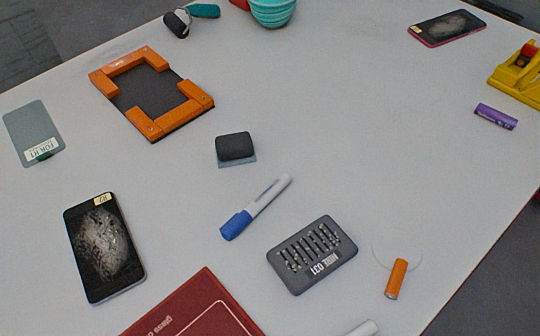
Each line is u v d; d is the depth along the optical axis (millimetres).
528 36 742
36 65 1707
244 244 493
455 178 545
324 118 625
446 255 476
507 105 629
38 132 626
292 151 585
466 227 498
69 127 631
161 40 769
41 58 1705
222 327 428
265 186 547
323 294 451
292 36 764
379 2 828
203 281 460
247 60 723
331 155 577
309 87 671
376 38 750
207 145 598
